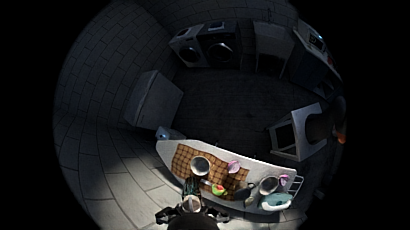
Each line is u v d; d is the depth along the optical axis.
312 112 0.329
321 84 0.542
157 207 0.325
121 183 0.351
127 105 1.312
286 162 0.872
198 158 0.537
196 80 1.883
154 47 1.435
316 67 0.330
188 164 0.597
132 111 1.158
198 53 1.452
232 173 0.437
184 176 0.584
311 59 0.327
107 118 1.075
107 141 0.693
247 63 1.500
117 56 0.887
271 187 0.318
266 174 0.385
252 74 1.416
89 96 0.674
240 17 0.750
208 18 0.977
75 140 0.242
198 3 0.648
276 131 0.884
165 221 0.081
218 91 1.616
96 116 0.867
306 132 0.332
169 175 0.753
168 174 0.764
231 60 1.364
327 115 0.127
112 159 0.507
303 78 0.709
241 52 1.372
